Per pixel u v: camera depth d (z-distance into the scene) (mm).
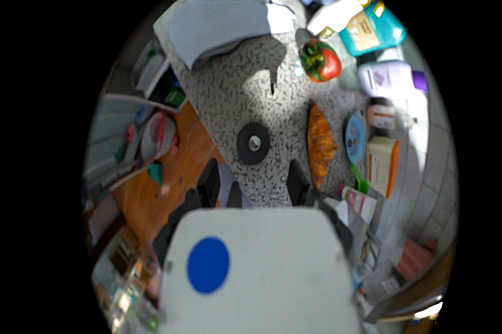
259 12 59
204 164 913
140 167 559
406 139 120
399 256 269
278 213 55
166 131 515
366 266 371
